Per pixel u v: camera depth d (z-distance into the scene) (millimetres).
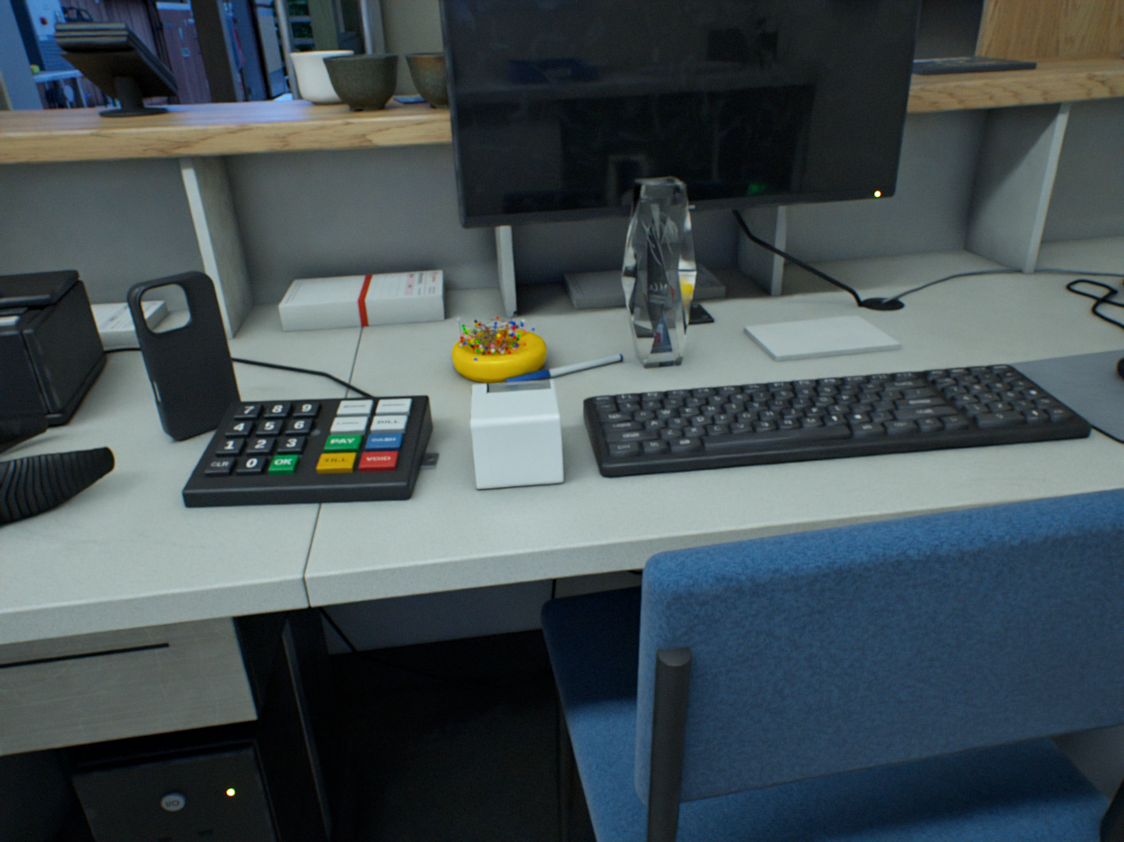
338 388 941
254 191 1174
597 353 1007
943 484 705
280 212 1190
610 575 1534
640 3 896
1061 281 1180
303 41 15856
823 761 596
